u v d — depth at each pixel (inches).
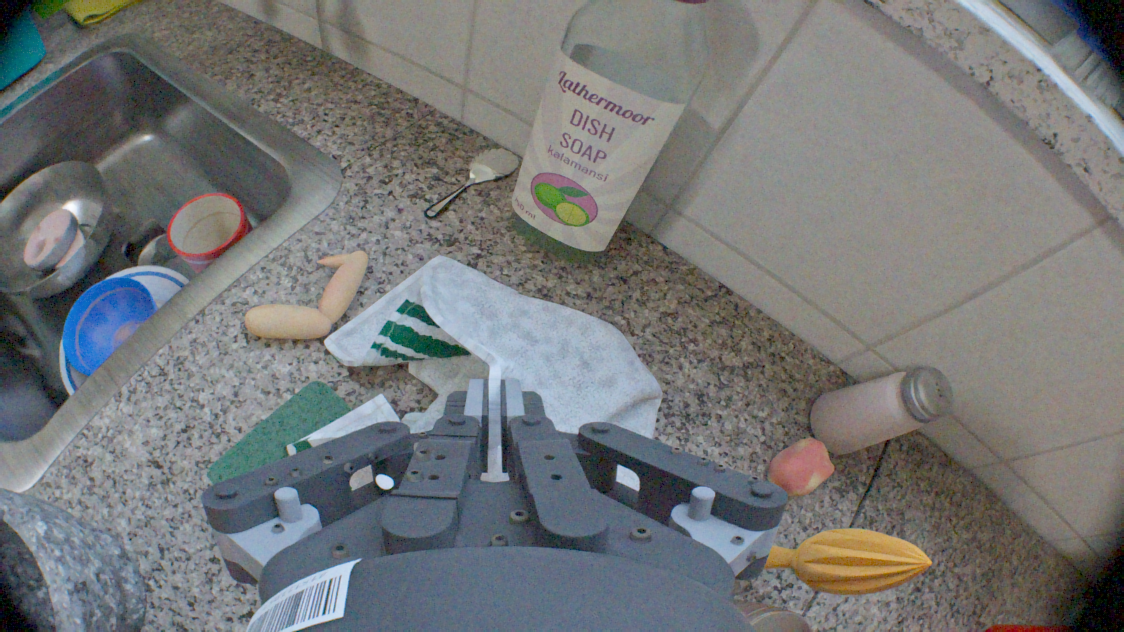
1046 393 10.16
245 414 11.22
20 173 15.71
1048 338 9.15
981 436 13.07
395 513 3.12
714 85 10.50
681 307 15.01
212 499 3.36
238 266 12.82
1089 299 7.67
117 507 9.29
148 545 9.11
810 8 7.68
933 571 12.44
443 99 16.42
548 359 12.16
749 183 12.20
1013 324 9.73
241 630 8.79
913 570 6.29
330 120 15.85
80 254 15.35
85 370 14.08
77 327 14.96
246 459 9.66
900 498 13.47
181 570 9.08
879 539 7.36
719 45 9.57
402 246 14.16
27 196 16.17
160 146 21.28
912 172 9.05
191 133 18.40
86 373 13.83
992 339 10.49
